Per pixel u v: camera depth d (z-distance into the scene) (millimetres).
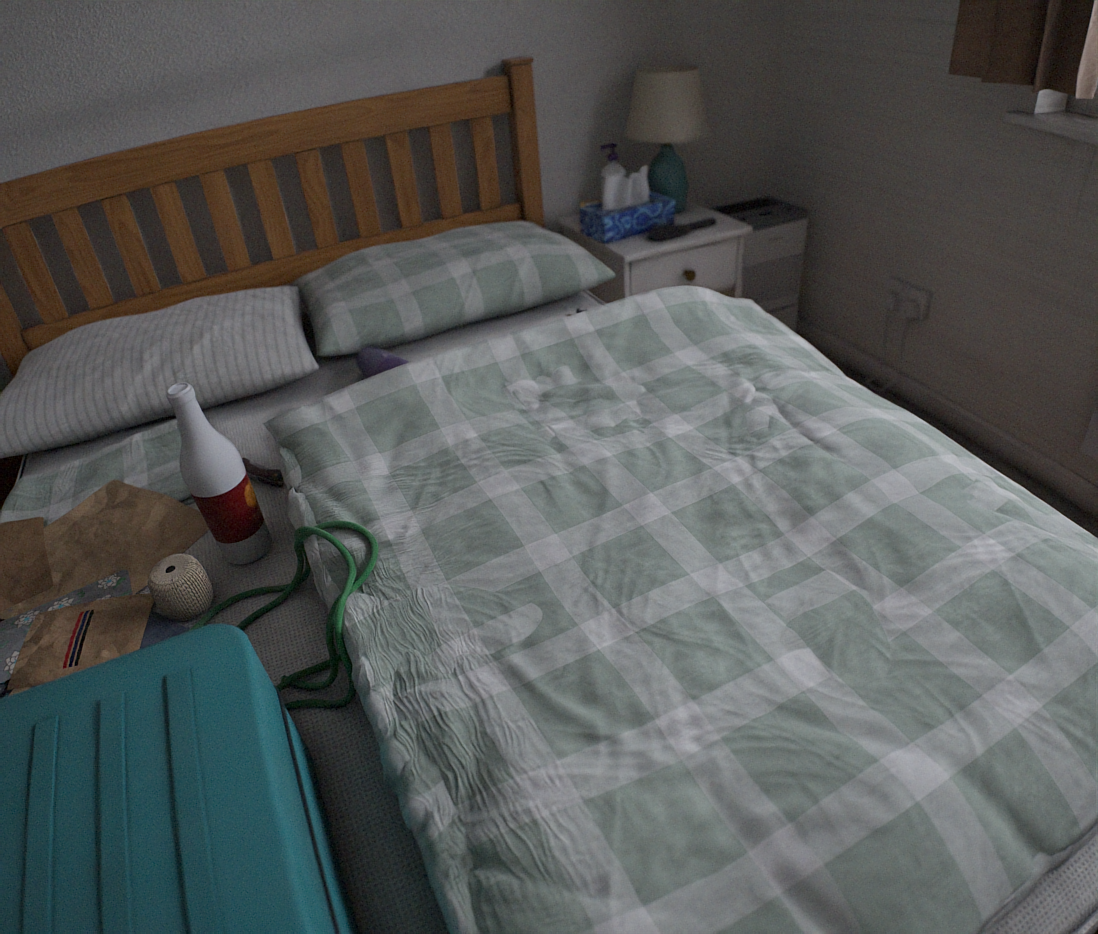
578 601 767
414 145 1802
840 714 625
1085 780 565
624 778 583
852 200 2081
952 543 767
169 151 1503
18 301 1562
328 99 1649
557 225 2110
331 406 1036
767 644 692
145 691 576
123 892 434
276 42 1530
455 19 1673
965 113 1636
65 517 1101
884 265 2057
